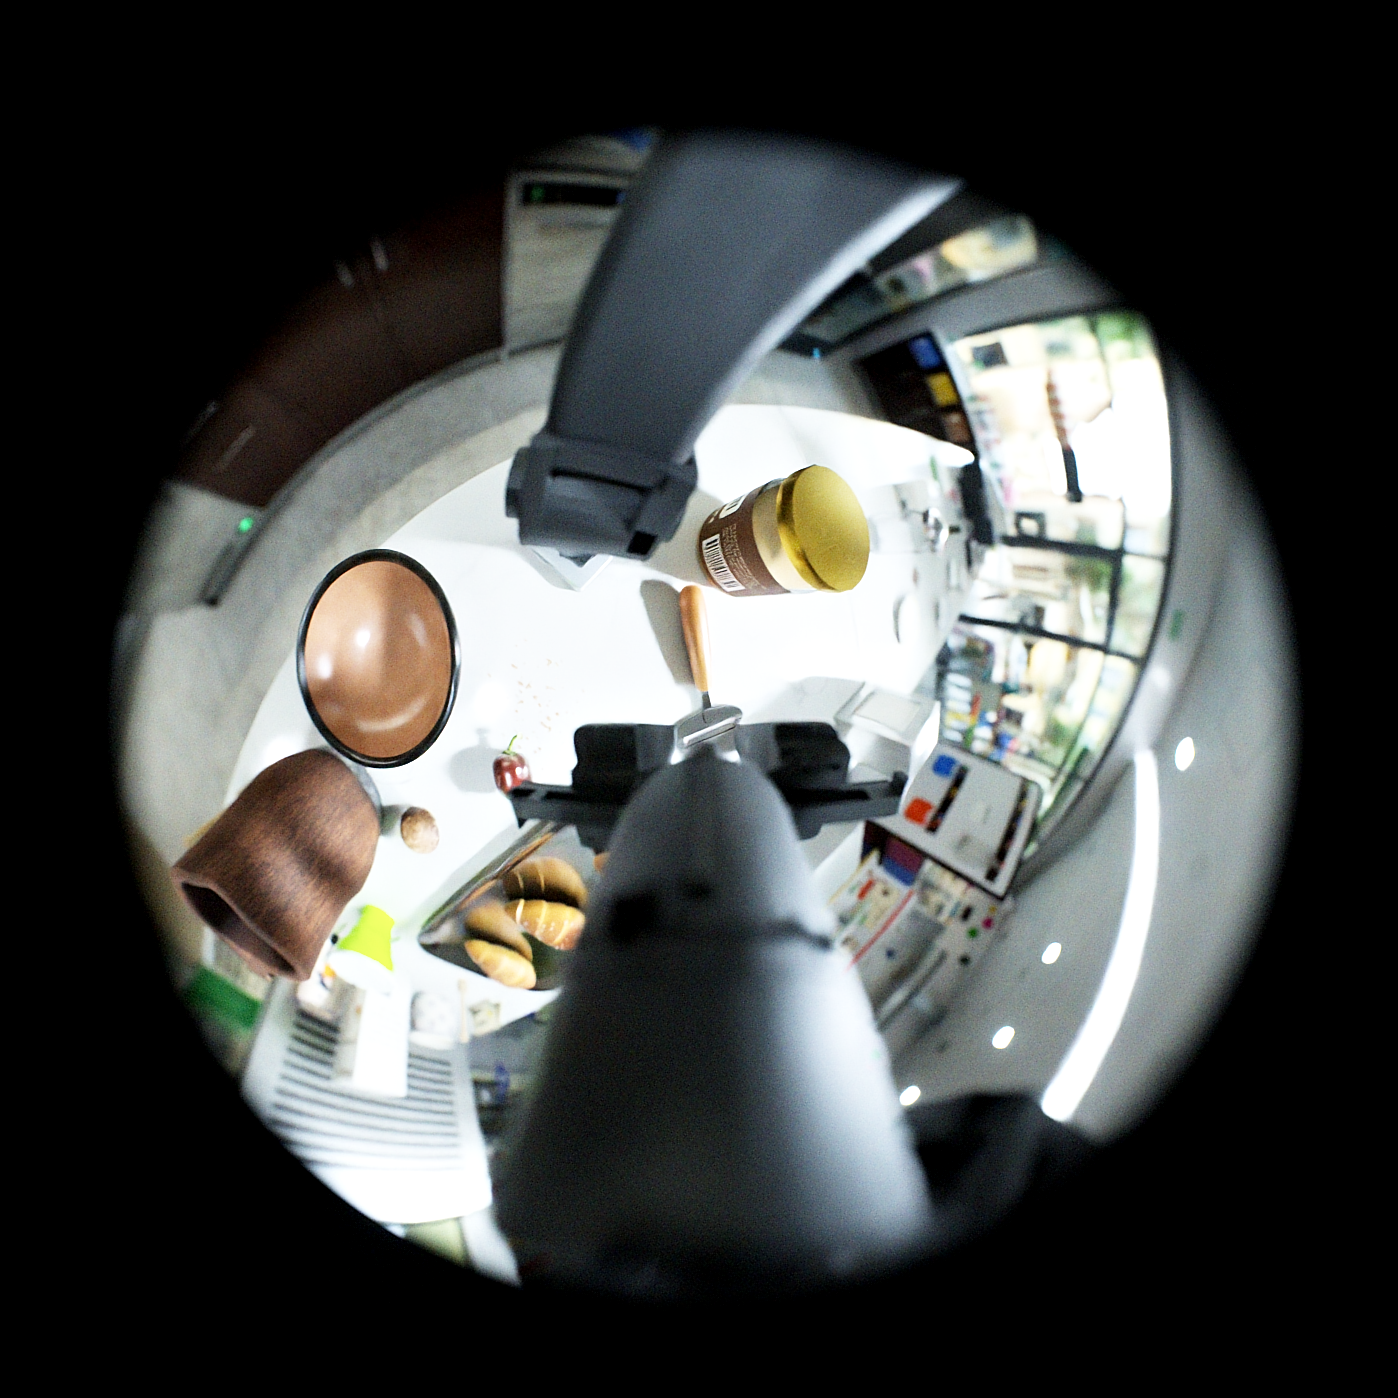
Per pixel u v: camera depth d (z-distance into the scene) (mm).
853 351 1013
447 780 187
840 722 421
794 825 99
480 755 200
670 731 165
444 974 203
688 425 57
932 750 1712
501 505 149
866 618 411
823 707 410
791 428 240
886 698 400
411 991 166
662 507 87
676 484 77
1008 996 1040
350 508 319
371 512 391
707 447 210
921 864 2022
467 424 459
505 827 227
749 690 327
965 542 655
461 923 210
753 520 171
